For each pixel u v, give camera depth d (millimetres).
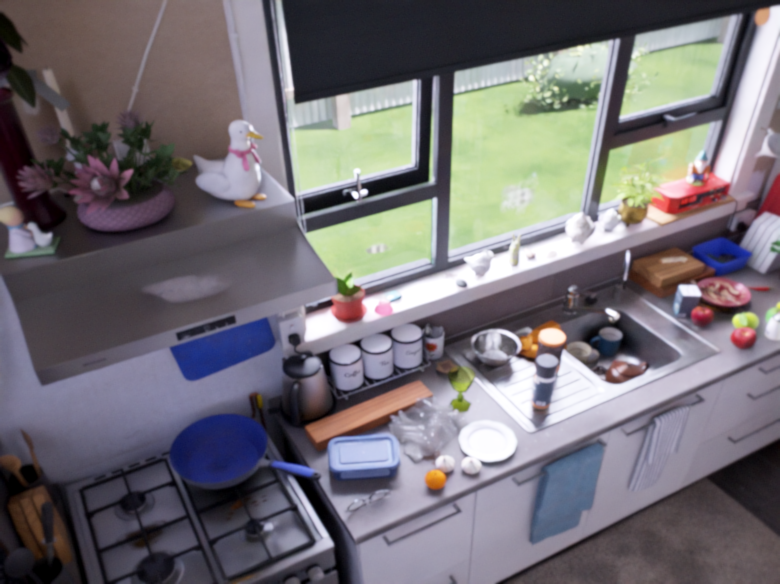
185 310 1430
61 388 1952
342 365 2252
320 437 2152
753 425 2862
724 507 2998
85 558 1921
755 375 2577
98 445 2131
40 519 1866
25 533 1837
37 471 2000
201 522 1988
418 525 2069
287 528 1990
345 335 2292
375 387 2386
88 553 1942
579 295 2777
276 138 1794
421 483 2052
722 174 2879
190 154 1732
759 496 3046
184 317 1417
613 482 2543
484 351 2515
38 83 1332
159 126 1656
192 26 1562
